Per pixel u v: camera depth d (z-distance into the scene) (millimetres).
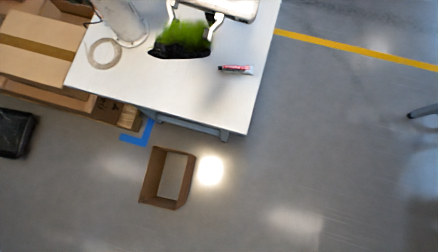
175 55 369
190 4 407
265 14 794
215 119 721
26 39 1051
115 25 687
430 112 1406
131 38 757
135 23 718
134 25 719
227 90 740
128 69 767
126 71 765
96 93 753
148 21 803
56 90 1086
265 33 779
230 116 722
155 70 763
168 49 347
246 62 759
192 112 728
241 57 763
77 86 760
